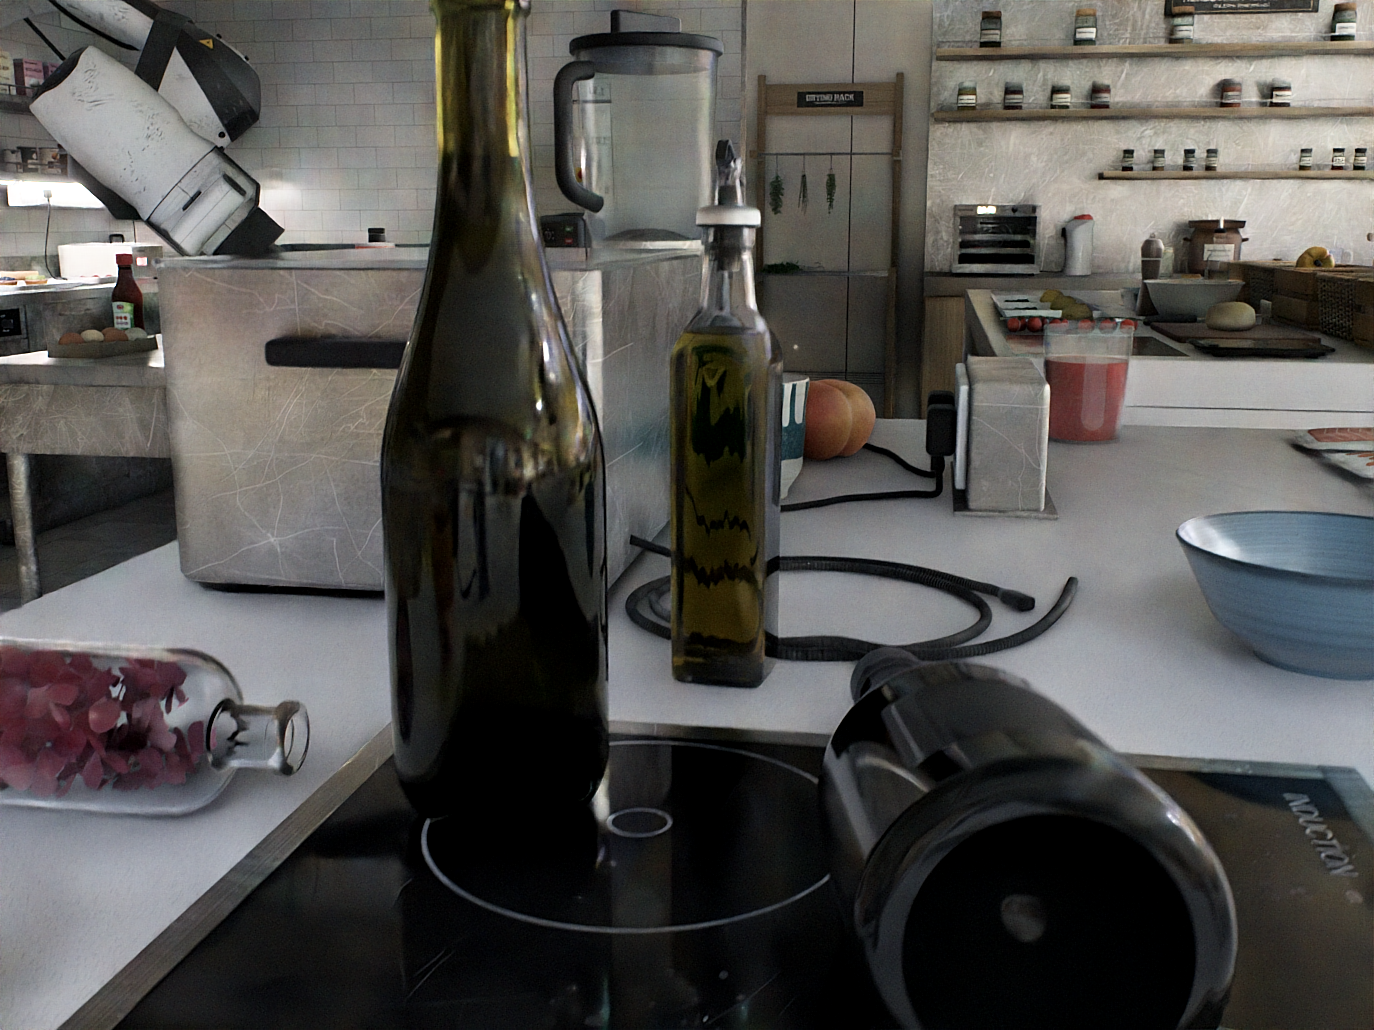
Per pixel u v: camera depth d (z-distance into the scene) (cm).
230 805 53.5
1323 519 77.3
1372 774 56.5
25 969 41.7
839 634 75.7
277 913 44.5
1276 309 308.3
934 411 109.8
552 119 639.2
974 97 592.1
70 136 109.0
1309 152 576.5
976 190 611.7
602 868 47.7
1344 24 560.1
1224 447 138.6
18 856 49.1
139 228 620.2
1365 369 221.5
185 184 110.8
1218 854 48.7
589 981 40.6
